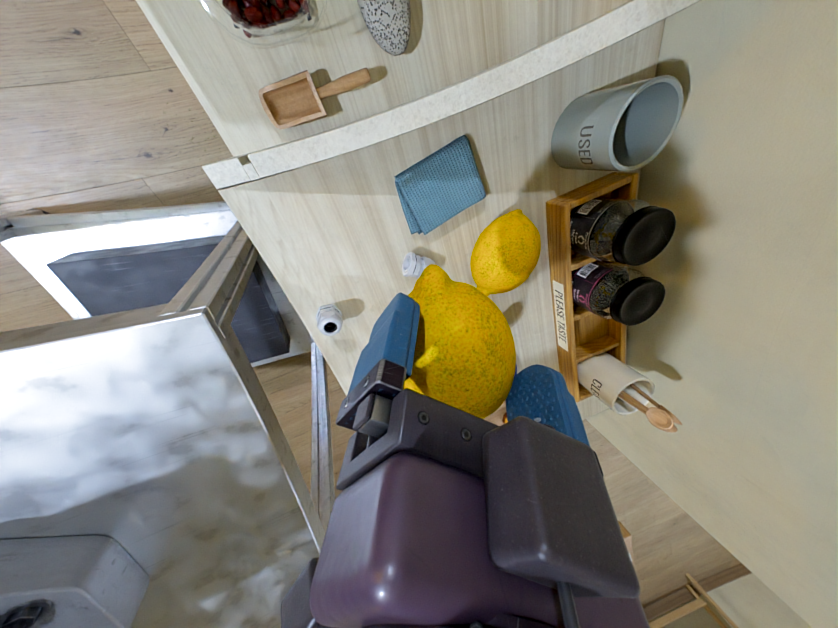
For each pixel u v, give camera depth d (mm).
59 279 890
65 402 345
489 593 93
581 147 350
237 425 408
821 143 317
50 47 924
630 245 365
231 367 374
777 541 530
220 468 427
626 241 361
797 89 319
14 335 346
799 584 538
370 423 117
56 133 977
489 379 175
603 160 337
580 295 449
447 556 92
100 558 407
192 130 1030
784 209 349
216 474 429
